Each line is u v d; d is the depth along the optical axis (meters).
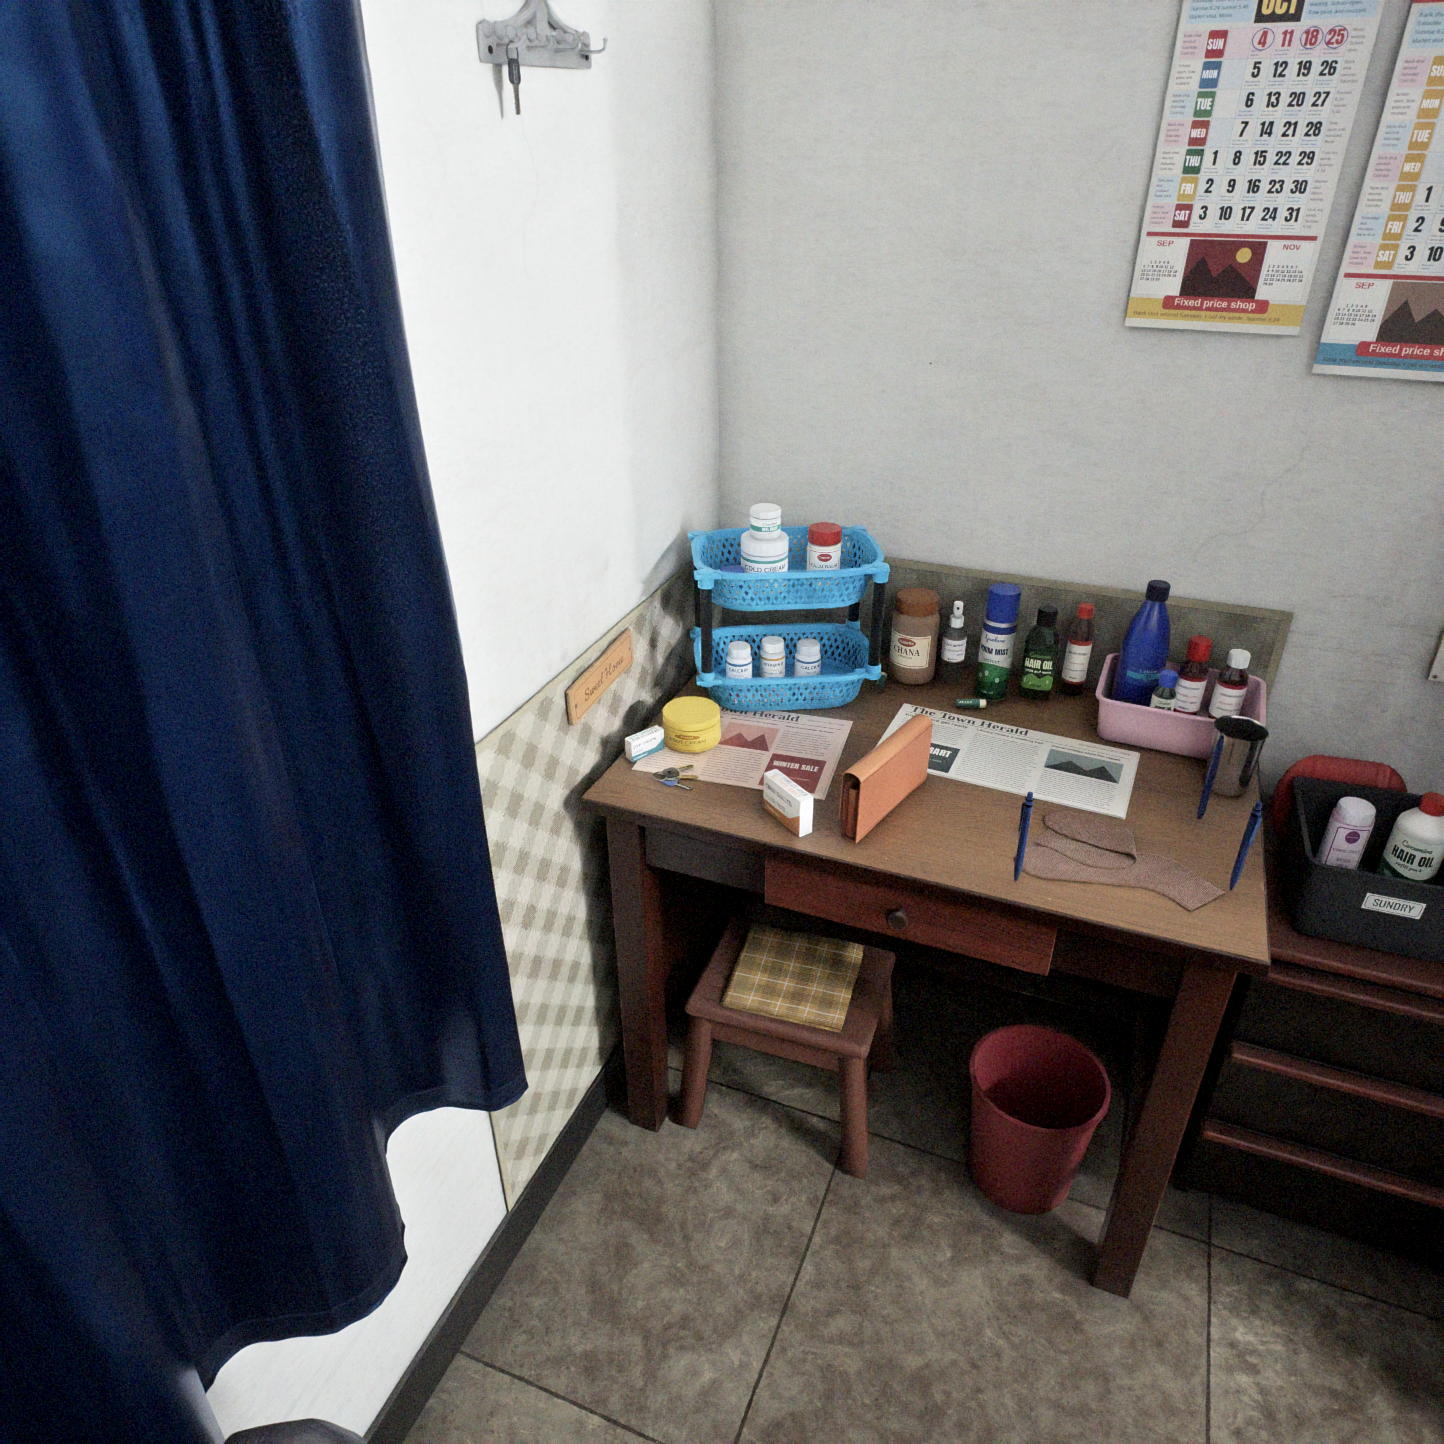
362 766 1.012
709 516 1.892
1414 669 1.602
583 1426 1.473
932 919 1.400
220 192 0.743
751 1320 1.600
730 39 1.551
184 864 0.752
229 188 0.742
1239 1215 1.744
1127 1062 2.026
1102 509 1.667
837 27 1.491
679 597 1.817
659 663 1.790
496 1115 1.541
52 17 0.535
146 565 0.656
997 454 1.690
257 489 0.852
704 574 1.586
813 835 1.440
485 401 1.196
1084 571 1.726
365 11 0.923
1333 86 1.303
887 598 1.880
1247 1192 1.708
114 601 0.655
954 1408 1.489
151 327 0.614
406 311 1.045
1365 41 1.272
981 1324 1.592
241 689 0.739
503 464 1.253
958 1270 1.666
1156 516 1.641
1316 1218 1.679
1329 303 1.422
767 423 1.816
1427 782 1.675
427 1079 1.248
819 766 1.588
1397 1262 1.671
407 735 0.989
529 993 1.569
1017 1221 1.739
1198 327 1.480
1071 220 1.493
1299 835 1.519
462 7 1.037
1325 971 1.470
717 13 1.541
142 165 0.714
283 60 0.703
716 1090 1.977
